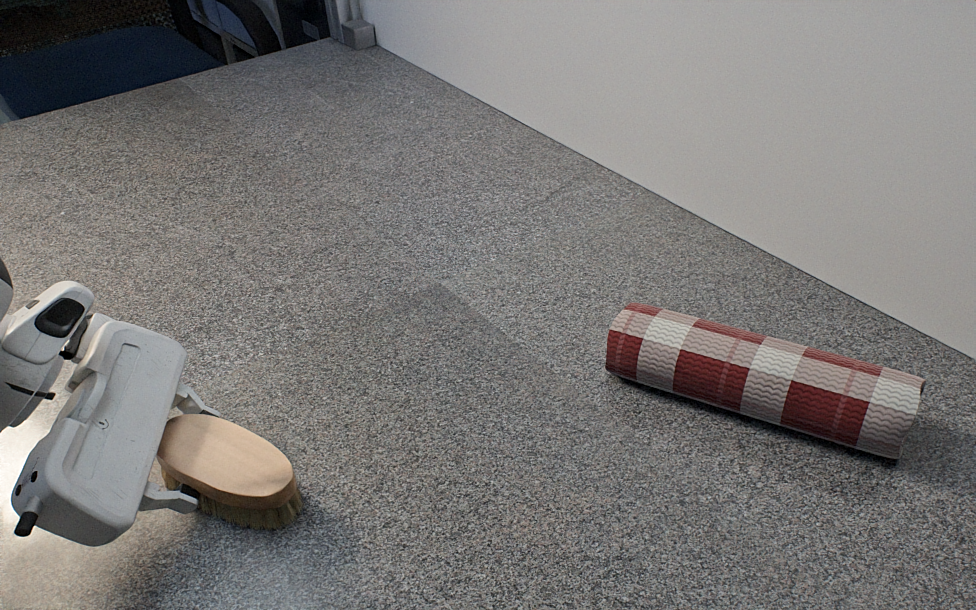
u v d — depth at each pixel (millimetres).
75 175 1227
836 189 909
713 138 1010
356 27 1503
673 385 824
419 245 1063
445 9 1325
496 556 719
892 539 718
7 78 2209
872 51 817
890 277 904
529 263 1025
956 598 677
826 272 964
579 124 1189
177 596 706
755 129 958
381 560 721
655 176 1113
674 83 1022
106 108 1383
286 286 1011
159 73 2209
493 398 857
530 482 775
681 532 729
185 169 1228
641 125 1094
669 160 1081
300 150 1257
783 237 991
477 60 1315
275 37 2288
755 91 937
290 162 1232
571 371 881
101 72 2217
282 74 1456
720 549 715
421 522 748
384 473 791
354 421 842
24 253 1085
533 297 975
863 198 889
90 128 1333
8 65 2267
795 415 778
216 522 759
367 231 1091
